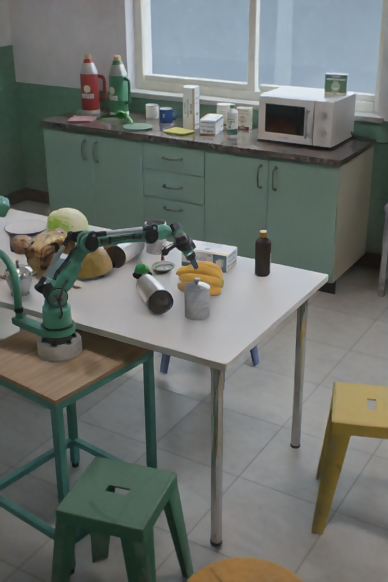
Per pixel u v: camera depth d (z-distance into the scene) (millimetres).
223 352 2417
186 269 2839
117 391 3649
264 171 4535
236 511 2877
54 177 5380
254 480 3042
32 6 5700
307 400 3571
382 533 2768
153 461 2801
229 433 3334
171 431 3349
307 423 3401
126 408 3516
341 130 4546
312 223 4491
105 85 5388
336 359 3921
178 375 3782
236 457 3179
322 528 2754
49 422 3415
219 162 4669
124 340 2528
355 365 3865
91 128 5048
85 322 2611
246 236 4749
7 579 2574
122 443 3270
